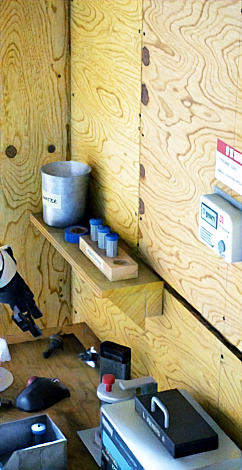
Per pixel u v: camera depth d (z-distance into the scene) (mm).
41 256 2740
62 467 2127
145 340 2371
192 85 1970
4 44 2497
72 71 2570
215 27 1854
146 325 2352
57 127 2626
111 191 2437
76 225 2451
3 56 2507
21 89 2554
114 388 2183
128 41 2223
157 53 2096
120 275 2216
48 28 2524
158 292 2228
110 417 2032
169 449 1918
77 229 2443
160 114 2123
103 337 2631
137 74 2203
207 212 1893
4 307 2753
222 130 1883
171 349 2239
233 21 1791
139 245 2324
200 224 1930
